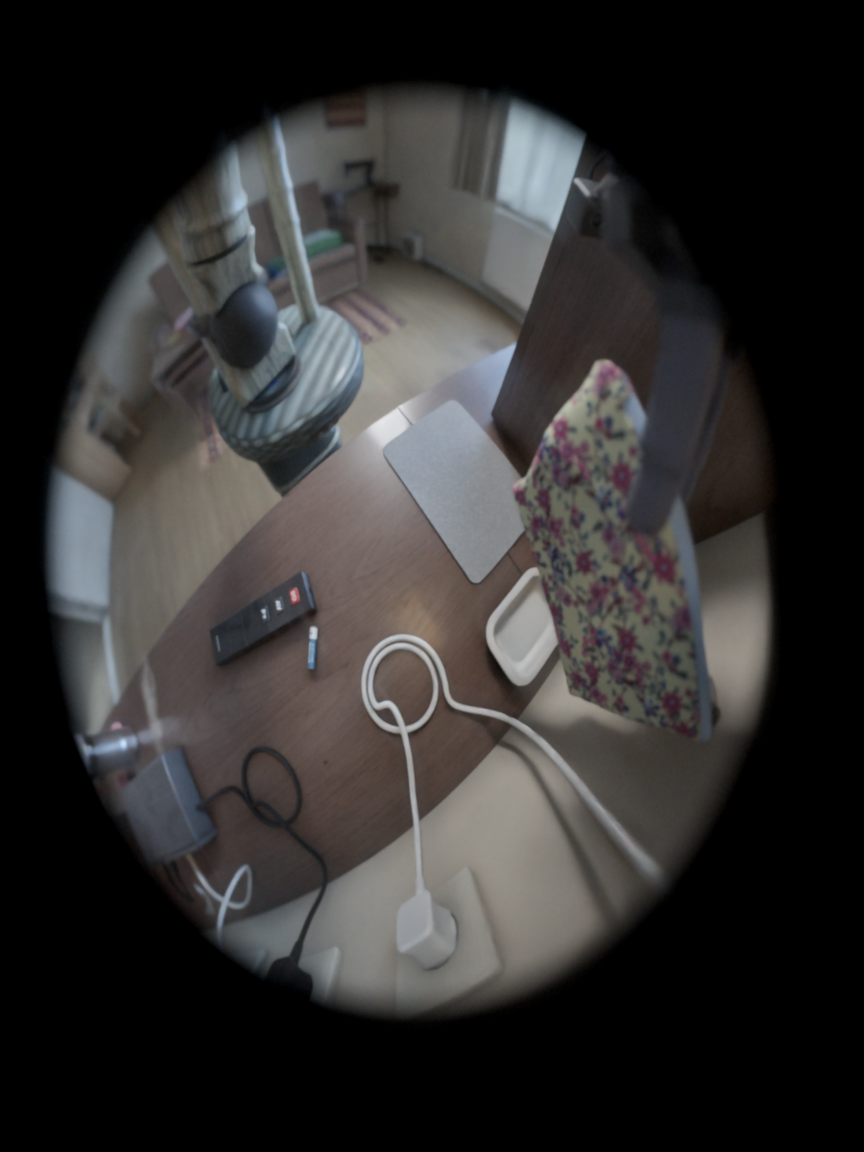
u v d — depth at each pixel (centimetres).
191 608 25.9
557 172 59.8
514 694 25.8
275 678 24.8
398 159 120.2
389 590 28.5
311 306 35.7
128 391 114.0
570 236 11.2
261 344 24.2
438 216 150.8
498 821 14.6
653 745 8.5
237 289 18.0
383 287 176.8
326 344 36.2
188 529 105.2
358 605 27.9
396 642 27.0
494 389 38.7
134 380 114.5
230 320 19.0
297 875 17.5
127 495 109.3
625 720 12.1
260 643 25.3
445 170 108.5
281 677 25.0
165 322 93.3
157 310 97.5
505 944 5.5
